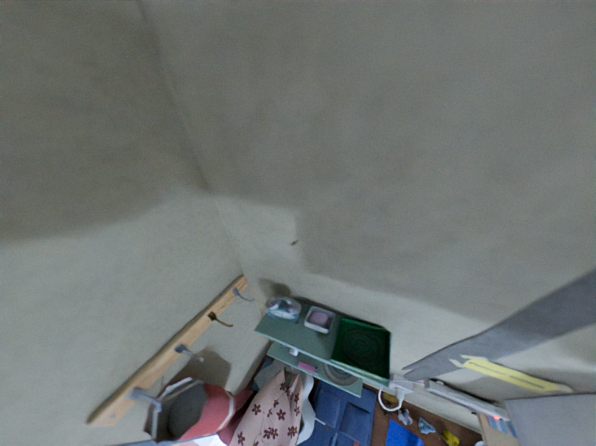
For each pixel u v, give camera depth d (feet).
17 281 0.678
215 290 1.725
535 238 0.764
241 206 1.316
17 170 0.606
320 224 1.152
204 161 1.157
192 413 1.574
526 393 1.599
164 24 0.740
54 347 0.829
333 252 1.287
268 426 2.585
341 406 2.926
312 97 0.719
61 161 0.681
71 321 0.853
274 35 0.640
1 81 0.537
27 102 0.583
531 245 0.788
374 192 0.885
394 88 0.618
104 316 0.968
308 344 1.639
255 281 2.119
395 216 0.929
